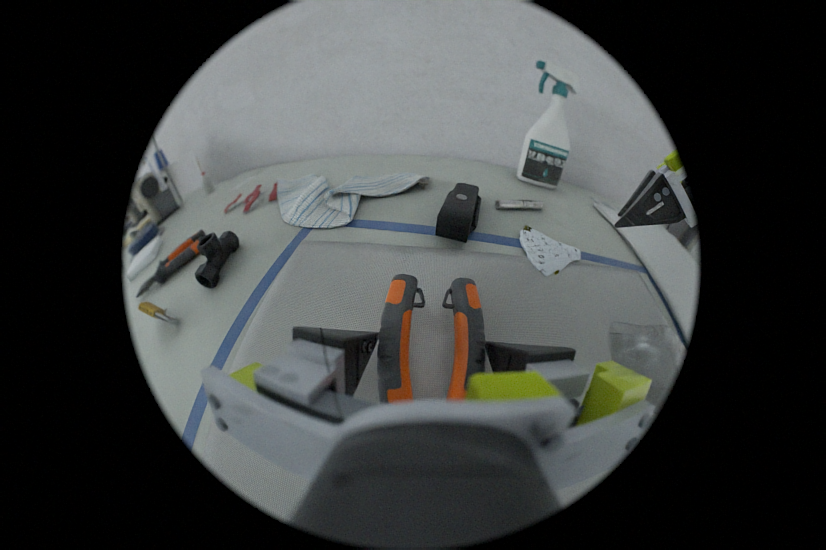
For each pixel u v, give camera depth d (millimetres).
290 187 326
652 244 218
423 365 119
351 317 144
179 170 576
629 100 187
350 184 282
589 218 273
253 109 394
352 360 75
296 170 429
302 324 137
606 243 220
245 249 205
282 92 364
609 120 258
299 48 265
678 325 98
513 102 331
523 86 293
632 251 209
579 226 248
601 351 109
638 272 171
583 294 153
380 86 360
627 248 214
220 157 532
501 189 319
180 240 237
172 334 106
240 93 341
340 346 68
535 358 61
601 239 227
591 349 113
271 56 268
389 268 180
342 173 373
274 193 298
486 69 287
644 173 296
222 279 168
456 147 456
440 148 467
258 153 525
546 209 278
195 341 110
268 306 146
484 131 407
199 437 54
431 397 104
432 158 440
